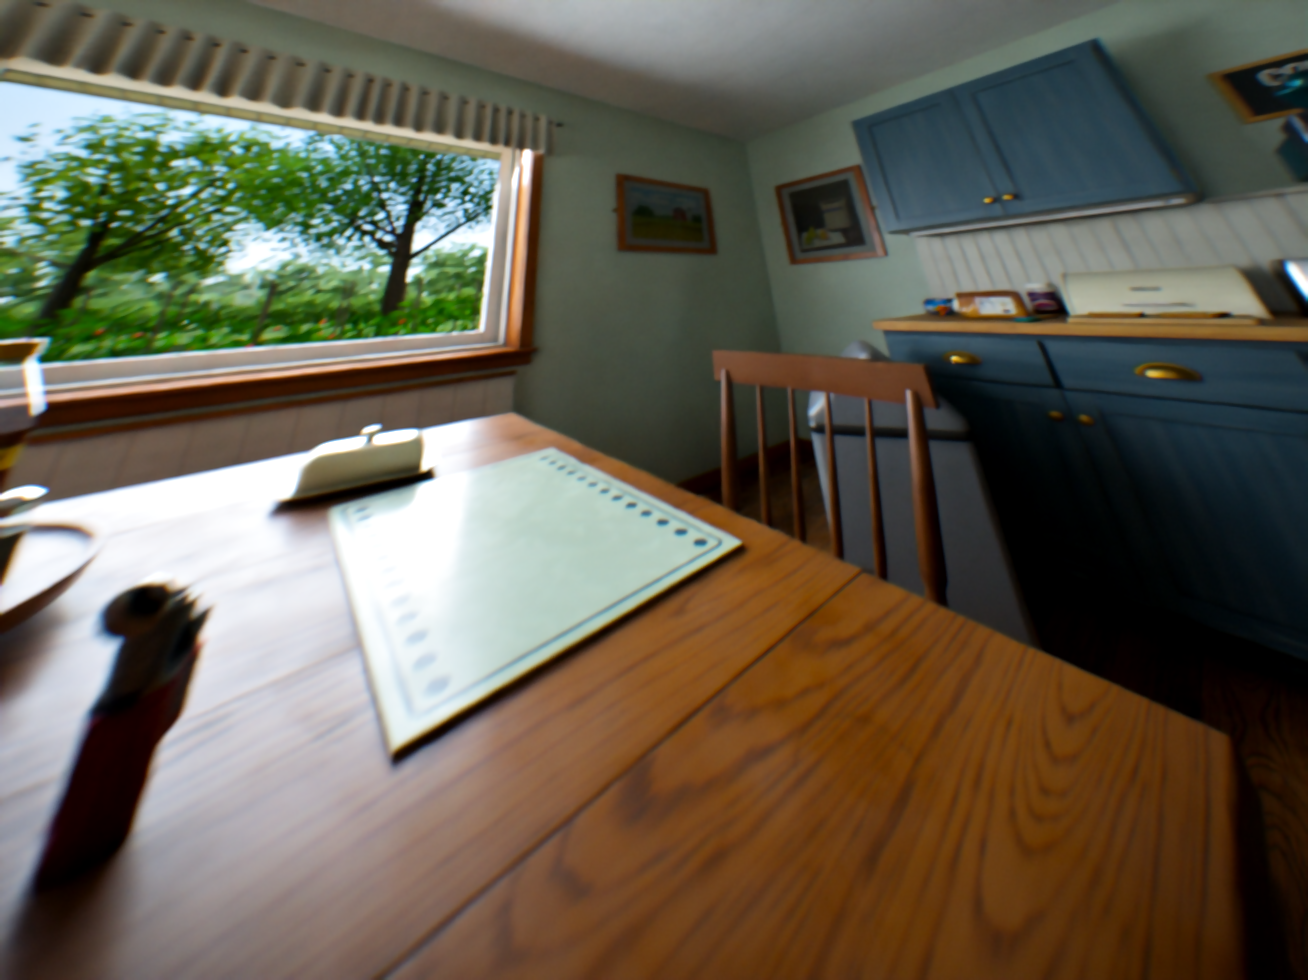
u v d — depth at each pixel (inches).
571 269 73.28
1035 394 47.45
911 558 37.83
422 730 9.40
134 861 7.46
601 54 75.04
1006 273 69.51
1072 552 42.97
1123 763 8.34
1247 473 36.50
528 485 21.79
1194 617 36.70
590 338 70.61
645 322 78.33
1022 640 33.92
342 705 10.24
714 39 72.01
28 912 6.87
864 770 8.40
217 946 6.41
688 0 62.26
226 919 6.70
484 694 10.21
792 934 6.29
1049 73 61.66
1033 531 45.38
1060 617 42.21
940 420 40.83
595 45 72.32
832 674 10.53
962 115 68.89
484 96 75.78
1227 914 6.31
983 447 50.02
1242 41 56.43
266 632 12.69
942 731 9.07
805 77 86.07
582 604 13.09
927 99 73.65
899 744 8.85
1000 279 69.91
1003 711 9.44
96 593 14.83
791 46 75.00
